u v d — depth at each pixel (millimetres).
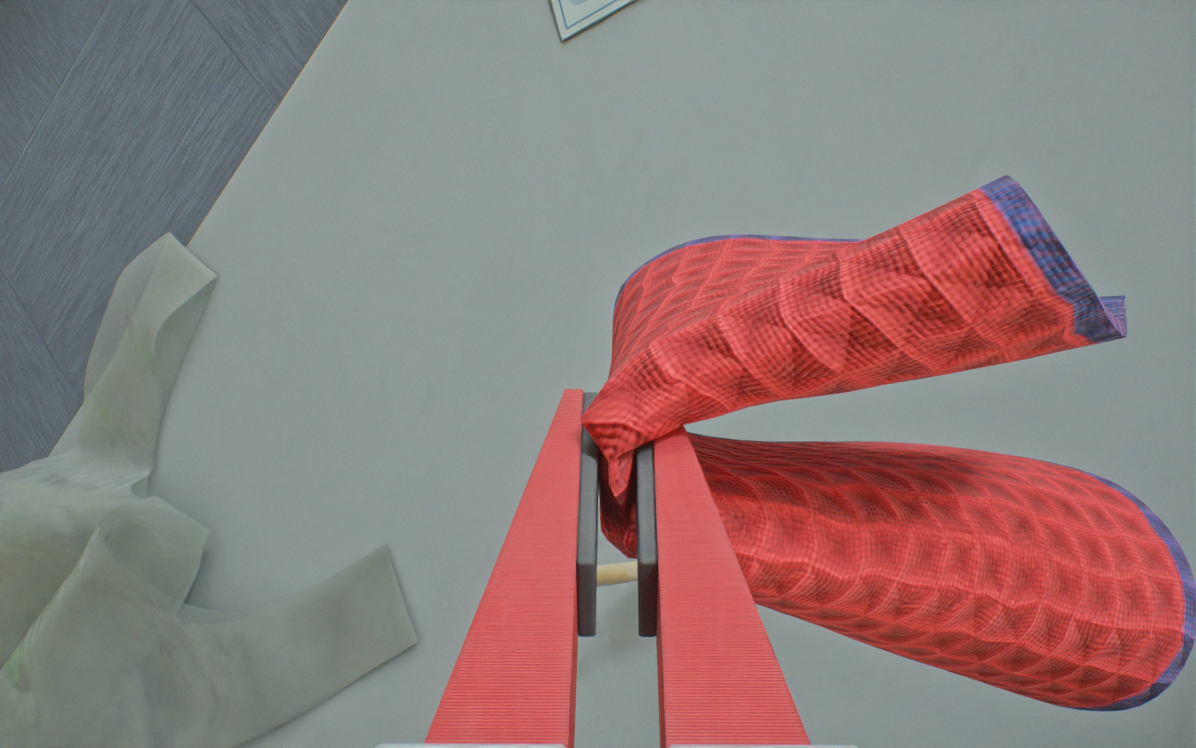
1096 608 202
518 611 129
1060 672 208
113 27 2103
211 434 600
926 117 422
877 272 143
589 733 476
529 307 504
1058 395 393
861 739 419
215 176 1941
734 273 216
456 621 513
